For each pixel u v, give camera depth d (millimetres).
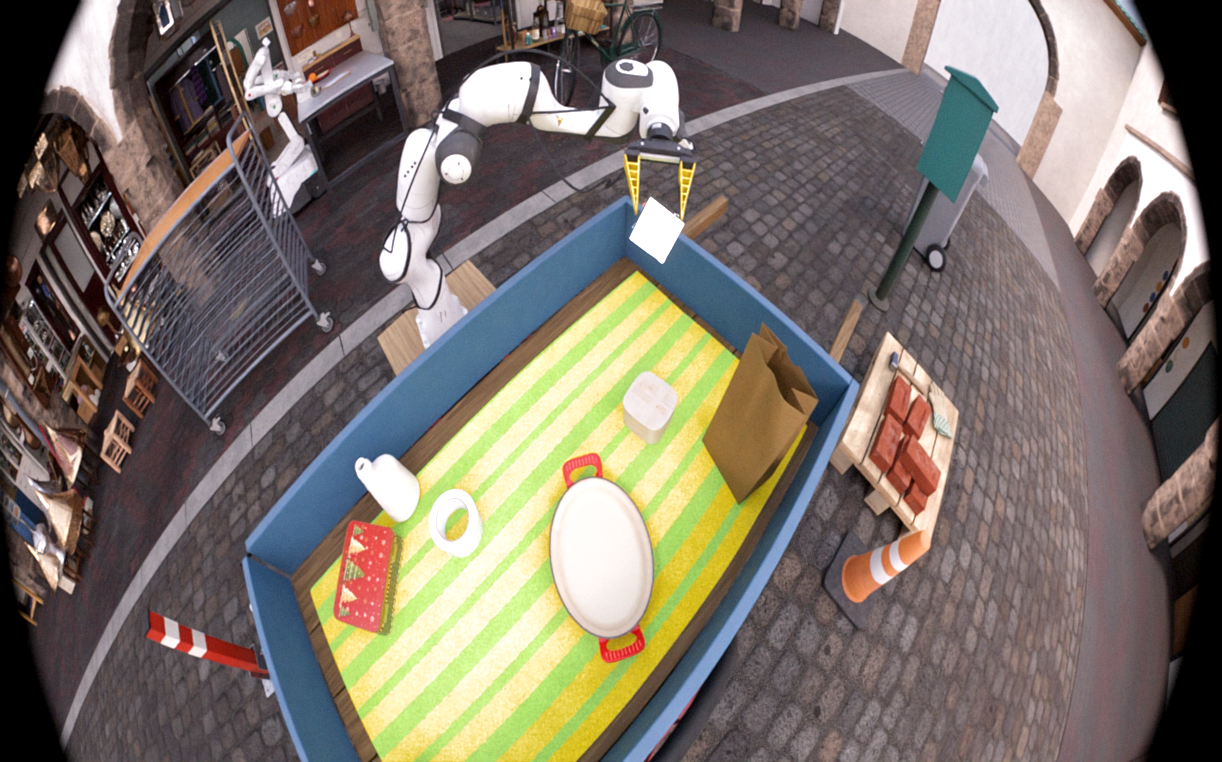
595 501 796
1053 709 659
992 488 1374
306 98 2147
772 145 2913
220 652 731
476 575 722
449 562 732
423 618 672
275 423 1593
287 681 457
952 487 1407
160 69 1542
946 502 1373
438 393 852
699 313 1041
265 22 4043
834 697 1053
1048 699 709
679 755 539
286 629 550
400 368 1138
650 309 1057
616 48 3117
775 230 2272
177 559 1125
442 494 752
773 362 653
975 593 1135
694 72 3800
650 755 715
